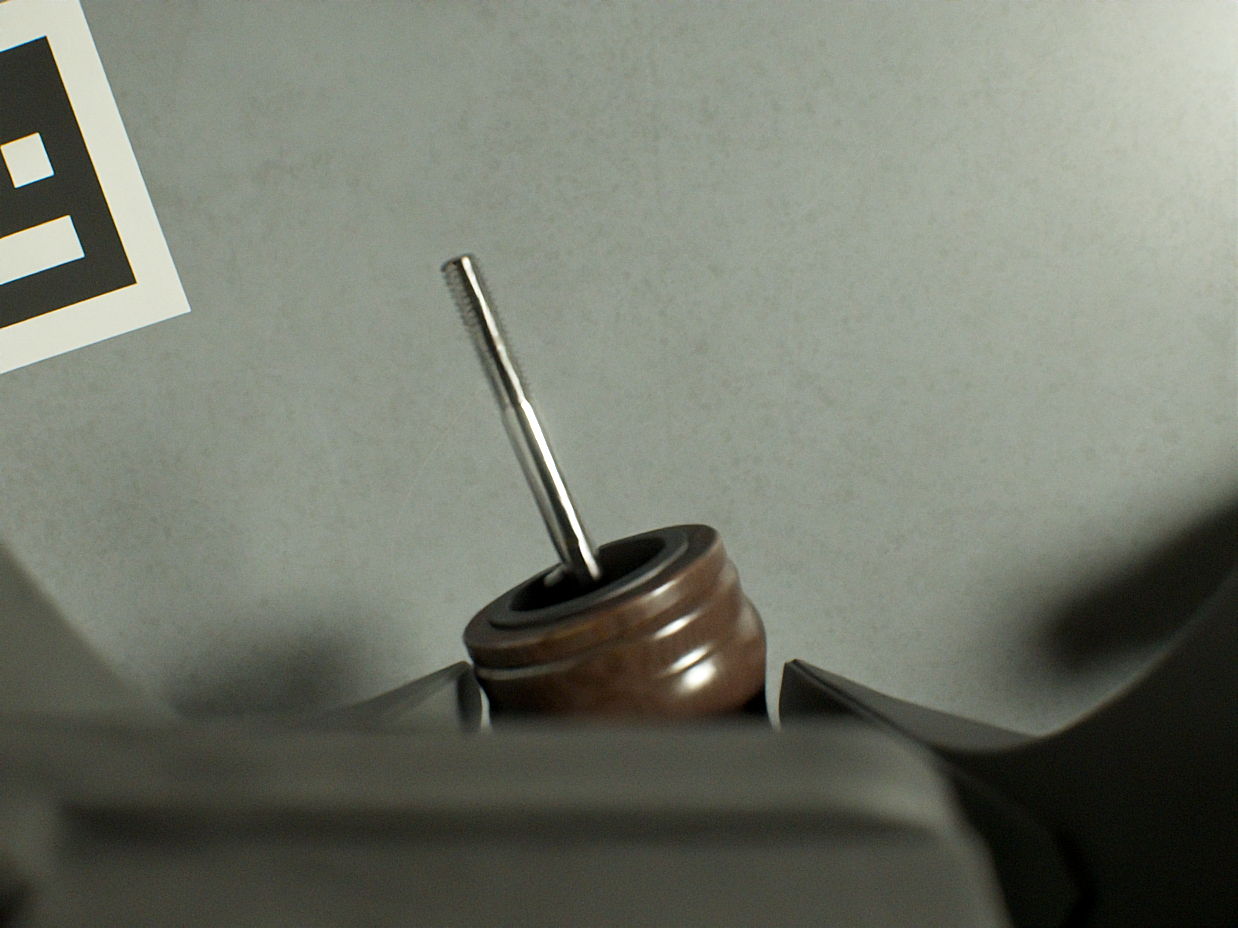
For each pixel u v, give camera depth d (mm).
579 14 190
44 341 200
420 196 196
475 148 195
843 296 201
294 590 210
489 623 137
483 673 131
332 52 191
